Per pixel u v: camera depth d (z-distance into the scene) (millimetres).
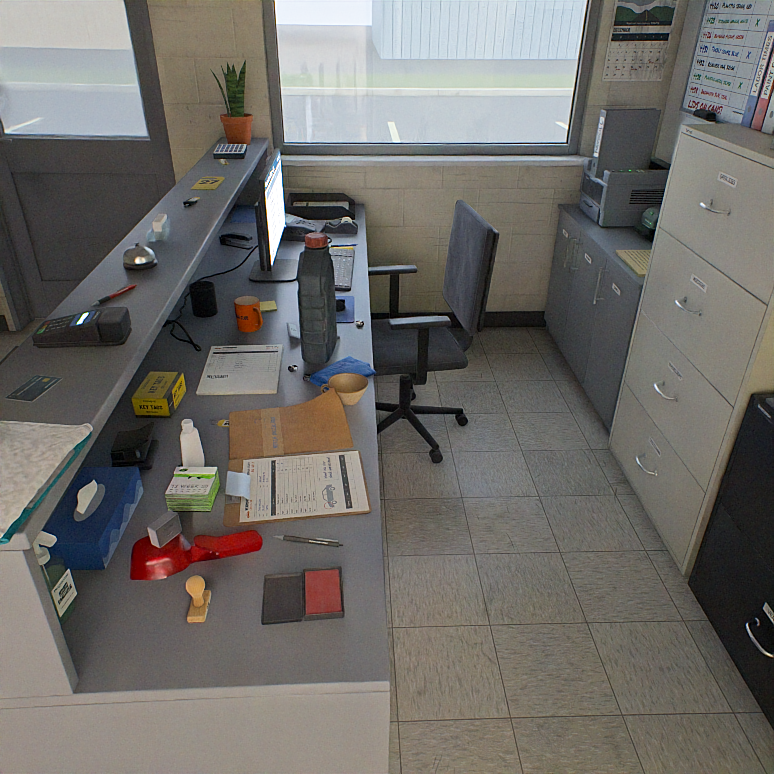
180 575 1241
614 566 2281
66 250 3781
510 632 2037
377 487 1470
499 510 2523
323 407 1722
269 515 1380
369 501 1423
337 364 1934
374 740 1129
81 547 1223
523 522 2467
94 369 1244
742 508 1894
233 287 2484
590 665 1942
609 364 2893
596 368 3050
